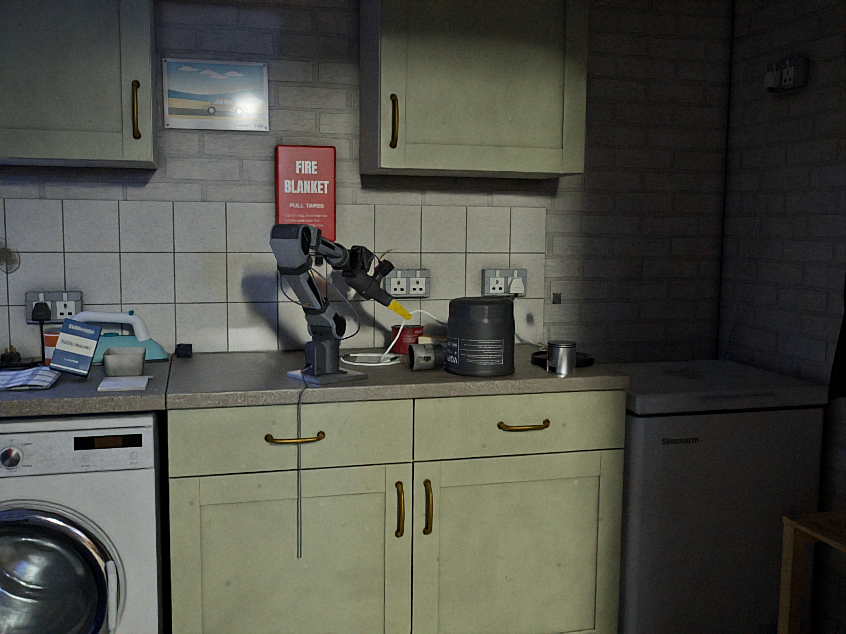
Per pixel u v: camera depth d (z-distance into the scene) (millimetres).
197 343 2541
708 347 3014
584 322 2877
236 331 2567
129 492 1977
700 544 2395
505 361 2215
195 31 2453
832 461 2483
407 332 2526
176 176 2479
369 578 2152
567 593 2307
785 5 2646
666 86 2864
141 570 2003
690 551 2389
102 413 2002
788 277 2654
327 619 2134
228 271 2542
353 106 2594
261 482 2045
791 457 2446
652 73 2845
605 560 2318
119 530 1980
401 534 2113
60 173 2396
